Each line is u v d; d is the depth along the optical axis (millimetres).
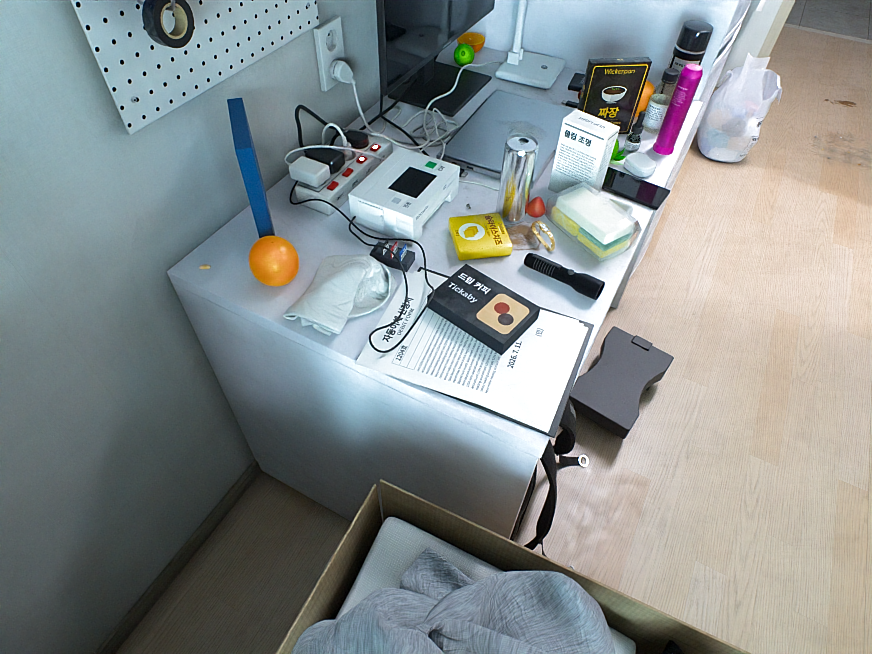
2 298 723
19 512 874
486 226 1010
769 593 1347
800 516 1473
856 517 1475
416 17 1135
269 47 938
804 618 1313
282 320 888
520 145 954
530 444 758
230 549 1384
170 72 789
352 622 618
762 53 2701
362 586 789
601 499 1491
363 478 1171
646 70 1163
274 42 944
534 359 841
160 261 934
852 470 1563
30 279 747
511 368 829
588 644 635
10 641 960
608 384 1596
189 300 987
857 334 1892
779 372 1780
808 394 1727
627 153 1223
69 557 1009
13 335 755
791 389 1738
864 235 2235
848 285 2046
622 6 1327
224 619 1282
